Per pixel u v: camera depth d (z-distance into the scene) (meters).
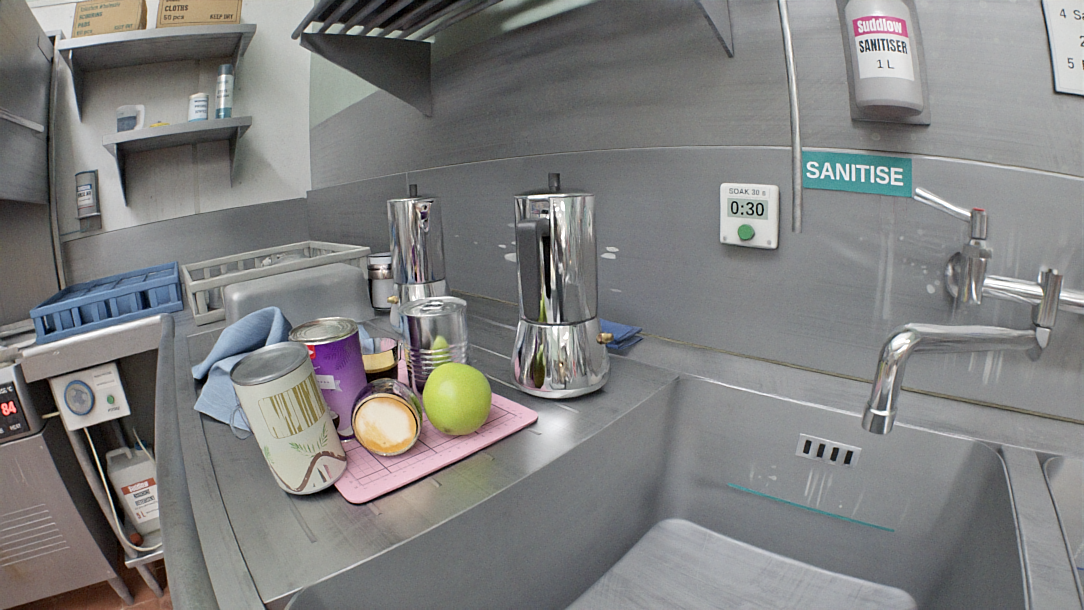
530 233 0.431
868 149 0.432
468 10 0.821
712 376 0.532
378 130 1.241
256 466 0.355
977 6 0.270
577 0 0.684
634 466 0.498
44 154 0.772
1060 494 0.203
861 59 0.349
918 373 0.408
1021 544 0.154
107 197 1.091
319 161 1.644
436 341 0.453
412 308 0.485
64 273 0.932
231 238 1.505
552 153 0.791
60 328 0.671
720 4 0.493
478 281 0.966
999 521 0.203
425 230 0.710
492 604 0.354
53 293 0.910
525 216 0.479
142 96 1.116
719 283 0.594
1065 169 0.242
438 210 0.729
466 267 0.987
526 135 0.835
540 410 0.486
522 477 0.361
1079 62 0.188
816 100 0.470
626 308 0.714
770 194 0.501
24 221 0.784
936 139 0.367
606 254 0.721
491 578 0.349
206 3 1.032
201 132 1.174
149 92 1.135
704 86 0.576
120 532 0.730
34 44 0.555
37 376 0.562
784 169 0.497
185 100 1.262
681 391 0.535
